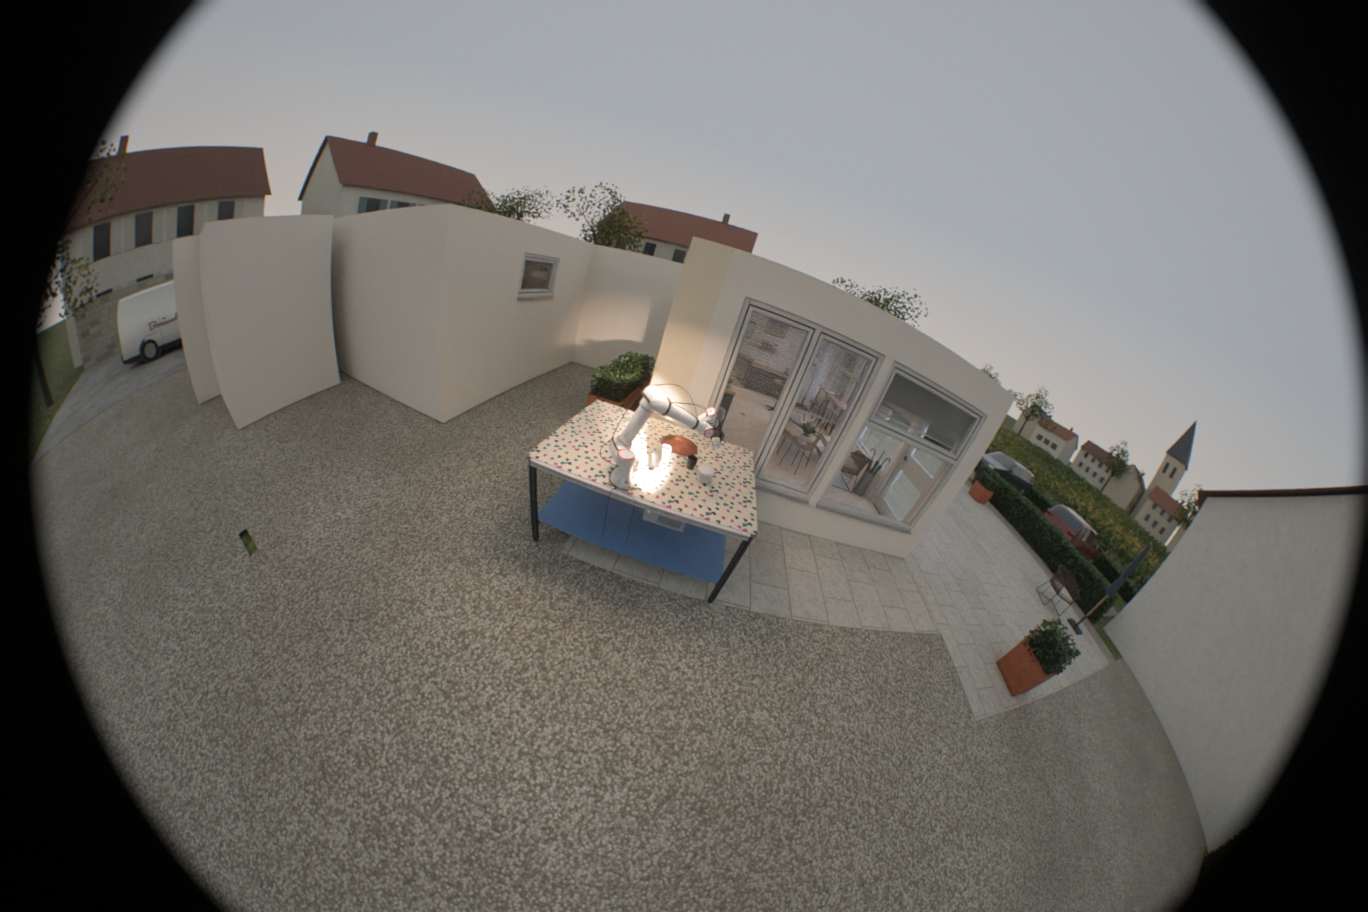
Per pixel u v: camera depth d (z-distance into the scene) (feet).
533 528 7.145
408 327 8.227
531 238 10.950
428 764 2.043
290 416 5.819
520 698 3.930
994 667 6.338
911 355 7.890
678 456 7.967
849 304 7.581
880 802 2.999
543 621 5.574
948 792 2.820
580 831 2.155
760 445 10.092
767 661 6.269
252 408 4.133
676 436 8.807
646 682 5.145
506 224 9.046
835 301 7.613
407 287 7.488
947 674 6.229
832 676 6.096
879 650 7.007
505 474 9.118
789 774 3.755
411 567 5.031
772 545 10.260
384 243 6.644
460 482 7.984
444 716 2.927
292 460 4.765
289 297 4.709
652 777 3.390
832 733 4.655
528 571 6.525
